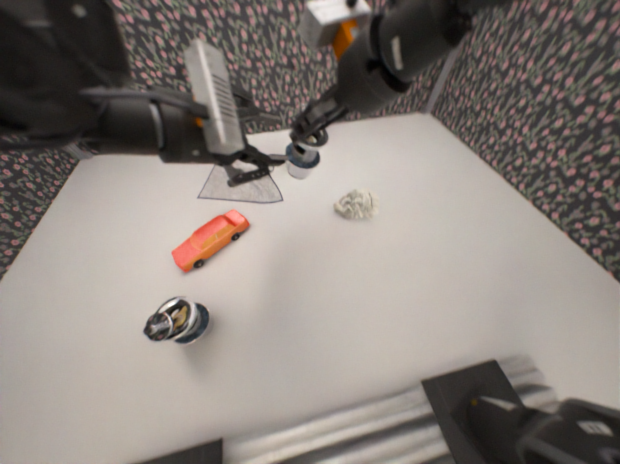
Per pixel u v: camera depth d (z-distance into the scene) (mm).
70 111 129
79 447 309
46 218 564
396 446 284
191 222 549
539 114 516
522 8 509
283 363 366
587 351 370
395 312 412
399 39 169
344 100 227
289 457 300
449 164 668
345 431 293
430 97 814
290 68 638
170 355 376
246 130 767
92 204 591
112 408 334
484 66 619
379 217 549
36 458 303
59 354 379
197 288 446
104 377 358
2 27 101
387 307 418
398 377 352
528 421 227
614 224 431
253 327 400
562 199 504
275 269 469
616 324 394
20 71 105
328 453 294
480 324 397
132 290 446
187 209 575
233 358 371
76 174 667
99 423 324
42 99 115
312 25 193
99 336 395
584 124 446
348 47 207
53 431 320
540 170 535
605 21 395
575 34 435
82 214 570
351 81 208
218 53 186
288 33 570
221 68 187
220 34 543
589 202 460
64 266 481
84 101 137
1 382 356
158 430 319
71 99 129
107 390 348
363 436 312
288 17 544
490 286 439
